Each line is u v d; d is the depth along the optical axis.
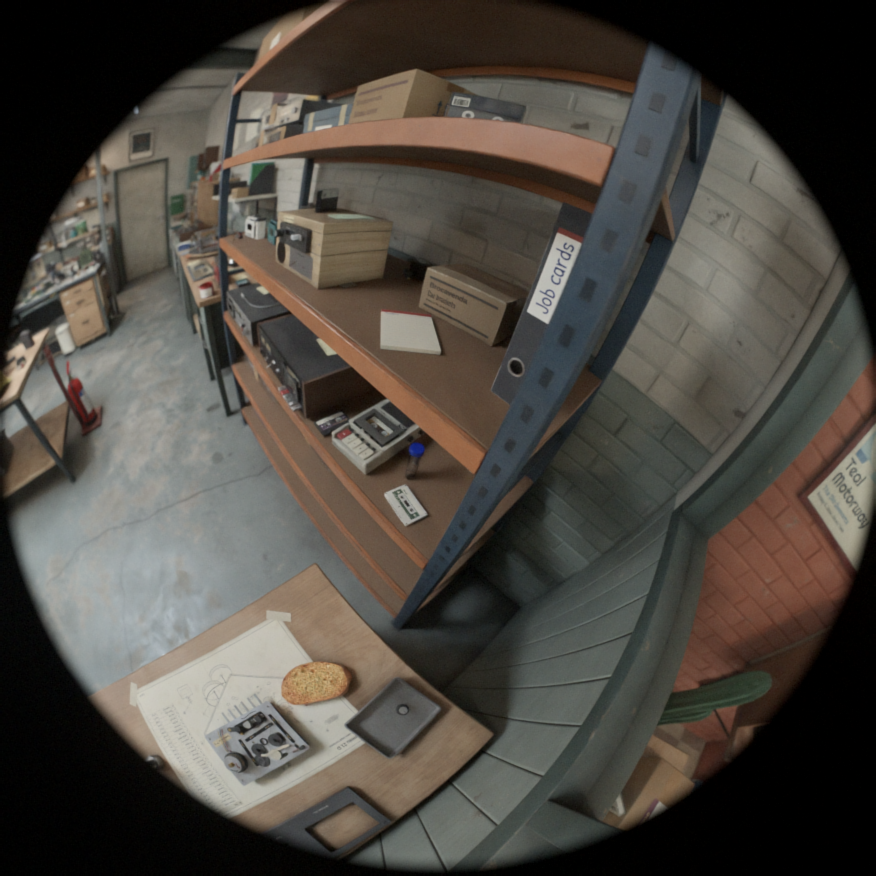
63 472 0.889
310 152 0.673
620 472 0.784
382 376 0.491
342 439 0.814
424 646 1.166
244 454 1.630
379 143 0.289
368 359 0.501
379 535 1.037
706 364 0.511
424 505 0.785
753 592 0.507
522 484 0.906
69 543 0.755
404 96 0.341
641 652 0.316
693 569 0.440
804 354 0.262
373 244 0.681
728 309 0.423
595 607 0.629
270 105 1.070
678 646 0.320
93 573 0.757
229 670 0.351
